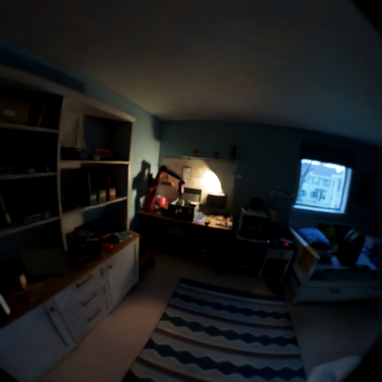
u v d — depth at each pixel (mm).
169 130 2739
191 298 1557
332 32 295
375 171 1304
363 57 292
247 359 730
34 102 743
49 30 486
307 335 772
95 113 1153
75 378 480
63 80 918
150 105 1987
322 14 240
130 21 555
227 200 2469
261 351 775
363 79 428
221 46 721
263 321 1113
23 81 477
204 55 845
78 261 992
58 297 674
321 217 1861
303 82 818
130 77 1221
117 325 1093
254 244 2263
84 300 882
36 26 417
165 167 2357
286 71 777
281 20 388
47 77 784
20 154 692
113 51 821
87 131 1268
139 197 2397
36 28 431
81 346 773
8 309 383
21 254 644
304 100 1071
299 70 707
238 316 1241
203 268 2177
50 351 510
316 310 1031
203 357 813
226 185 2451
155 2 431
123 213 1645
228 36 619
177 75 1166
